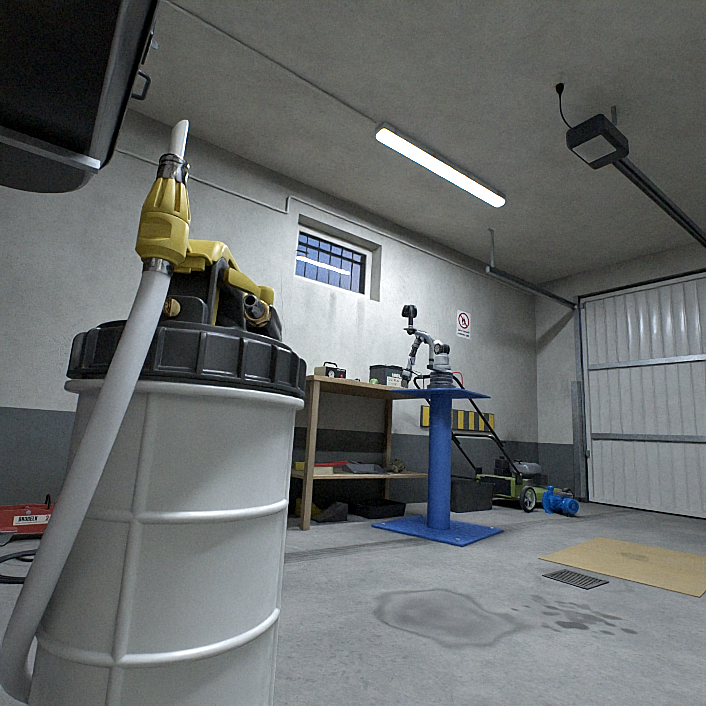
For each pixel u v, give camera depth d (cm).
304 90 234.6
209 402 43.5
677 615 137.3
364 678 92.3
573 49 200.2
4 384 205.4
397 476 277.2
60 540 35.7
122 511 40.0
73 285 227.4
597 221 351.9
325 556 183.5
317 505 297.6
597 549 221.6
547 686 92.9
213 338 44.1
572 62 207.1
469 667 99.2
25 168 144.7
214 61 218.8
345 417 320.3
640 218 343.1
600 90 222.4
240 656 42.9
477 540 226.9
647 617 134.6
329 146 279.7
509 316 461.2
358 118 253.3
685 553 222.2
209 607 41.0
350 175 309.8
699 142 254.7
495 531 248.6
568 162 281.0
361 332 338.9
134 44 105.0
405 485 346.7
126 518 39.6
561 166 285.5
